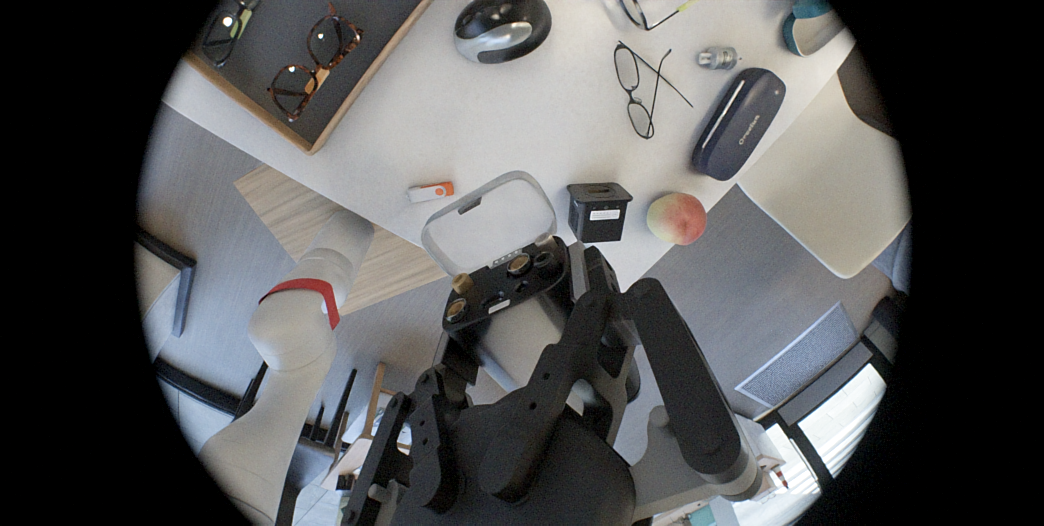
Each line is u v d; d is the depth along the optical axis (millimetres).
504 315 137
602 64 413
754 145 451
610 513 65
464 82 402
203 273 1262
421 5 330
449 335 148
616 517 65
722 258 1635
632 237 558
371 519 108
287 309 388
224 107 367
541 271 134
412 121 416
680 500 67
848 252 688
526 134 446
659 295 97
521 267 146
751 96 413
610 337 115
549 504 73
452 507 87
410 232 494
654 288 101
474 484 90
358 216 631
